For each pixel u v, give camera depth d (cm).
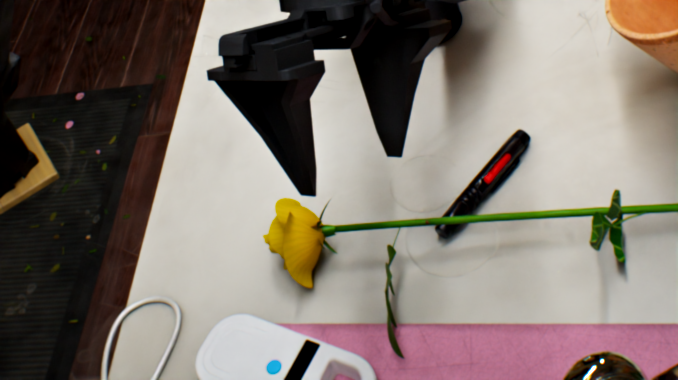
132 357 79.8
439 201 83.2
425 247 80.4
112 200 213.9
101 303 195.7
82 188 218.4
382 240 81.9
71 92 242.6
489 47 94.4
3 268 207.7
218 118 96.5
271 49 52.5
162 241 87.5
